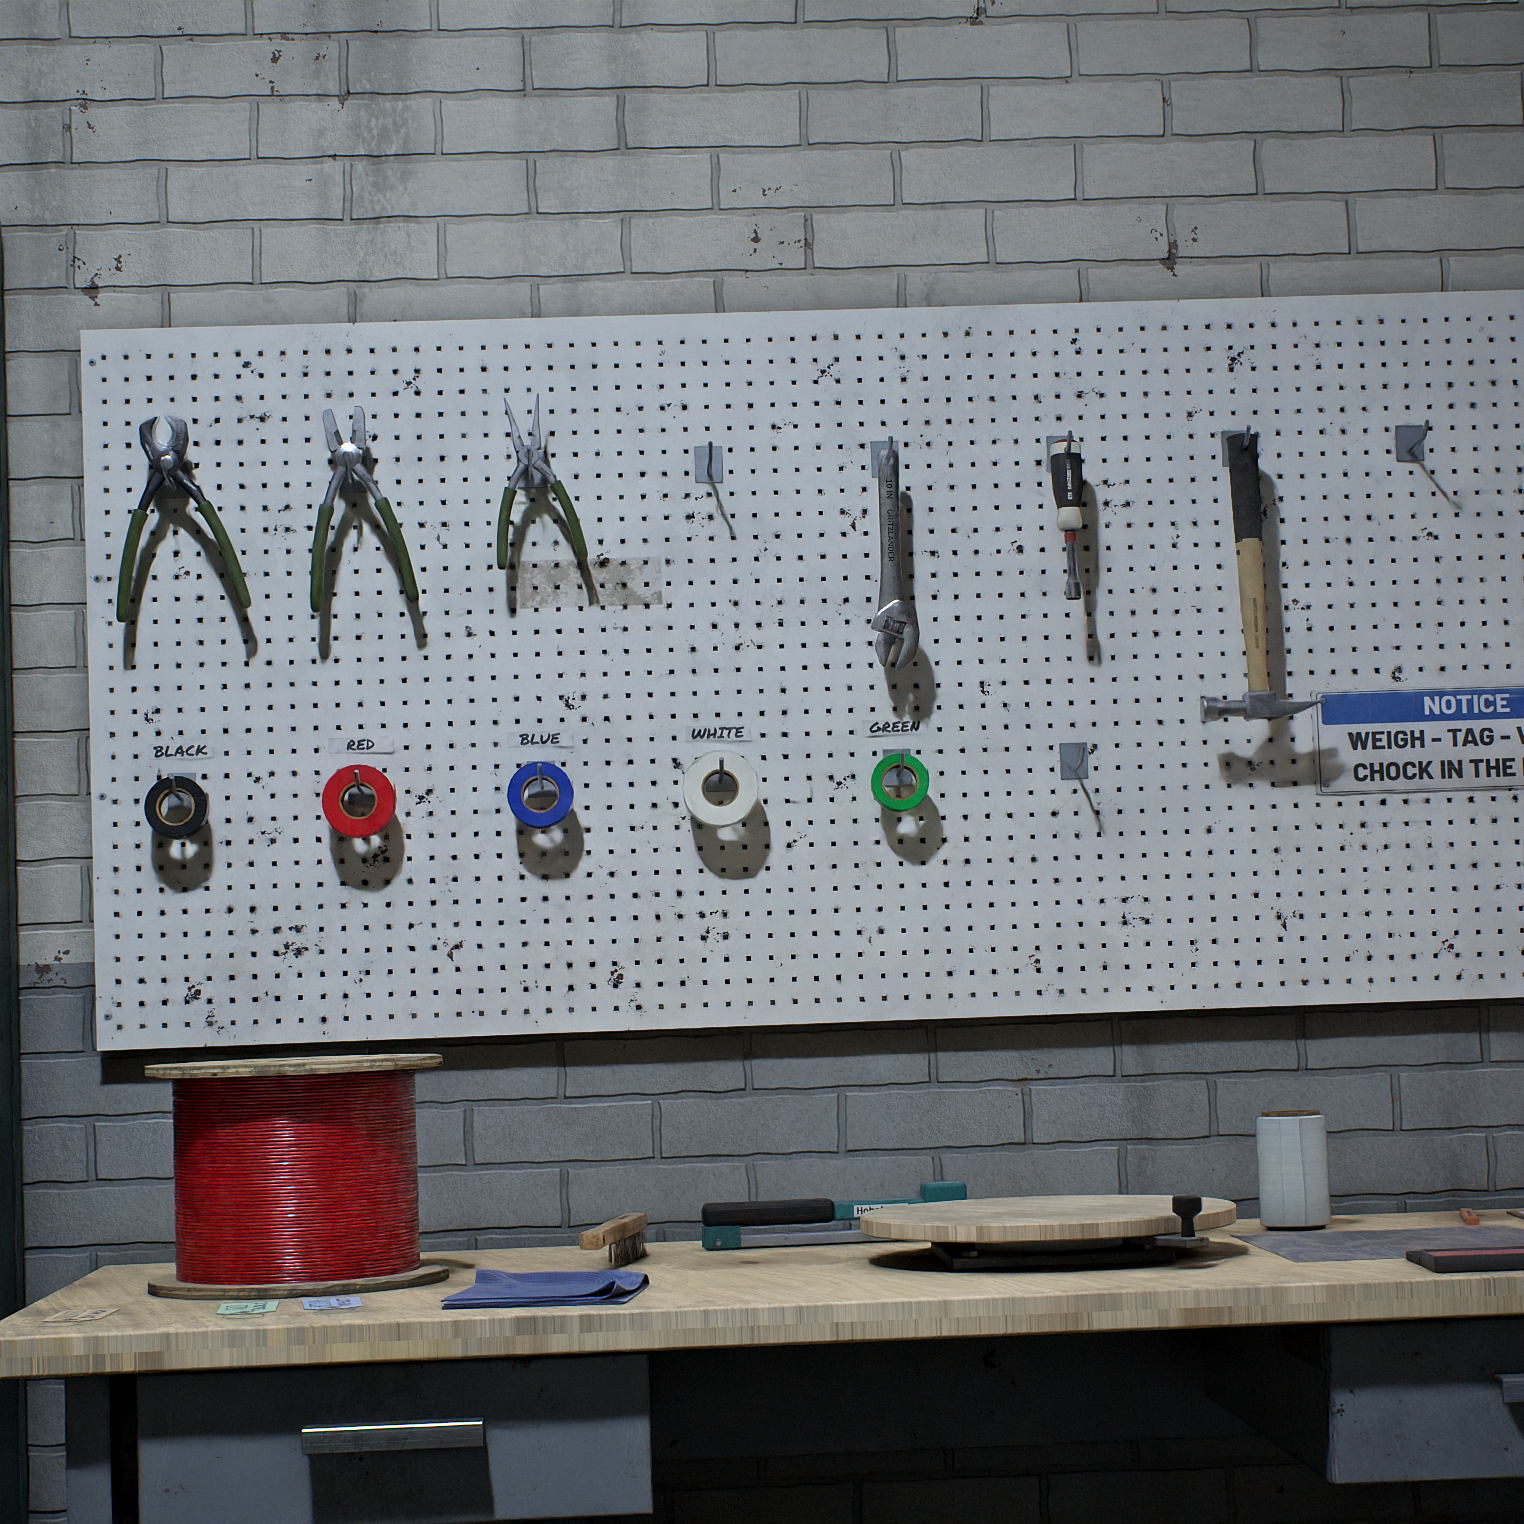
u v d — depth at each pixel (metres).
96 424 3.684
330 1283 3.144
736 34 3.777
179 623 3.702
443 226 3.747
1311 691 3.718
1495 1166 3.720
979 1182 3.694
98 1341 2.875
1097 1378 3.620
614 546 3.698
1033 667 3.709
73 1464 2.905
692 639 3.695
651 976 3.666
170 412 3.688
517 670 3.684
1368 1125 3.718
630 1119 3.683
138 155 3.738
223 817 3.658
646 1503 2.914
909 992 3.676
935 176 3.775
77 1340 2.874
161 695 3.665
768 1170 3.685
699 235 3.758
